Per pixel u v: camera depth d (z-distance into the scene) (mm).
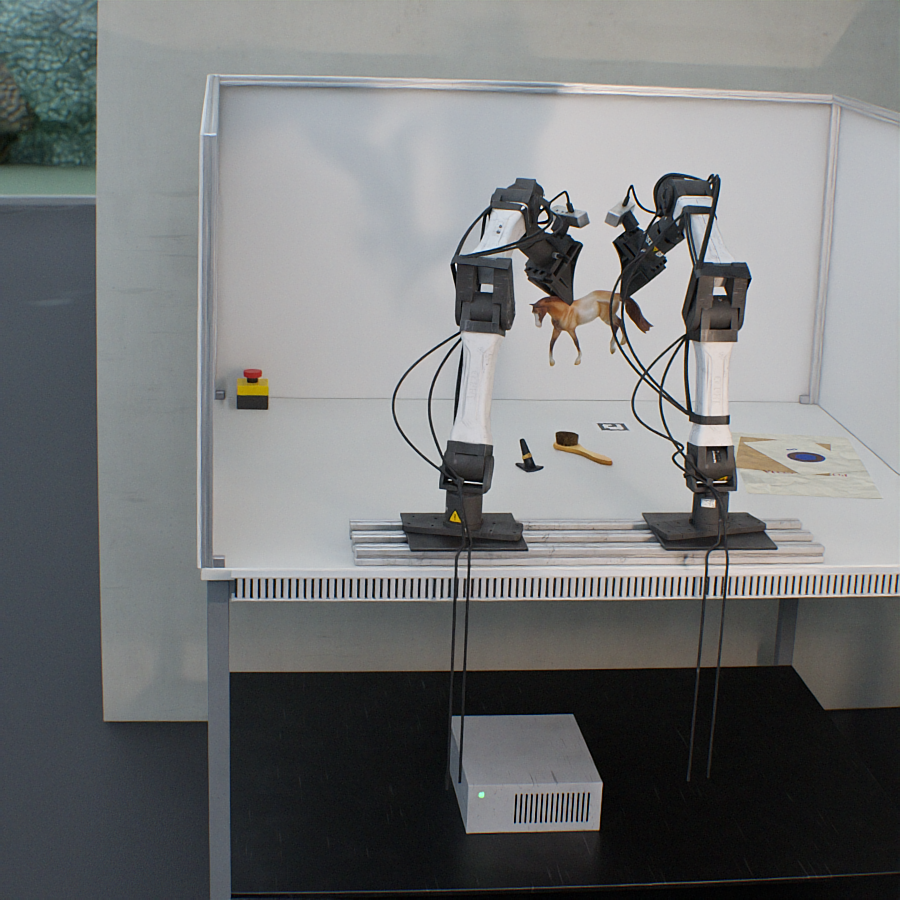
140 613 4553
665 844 3612
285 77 4046
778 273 4308
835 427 4187
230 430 3979
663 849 3592
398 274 4211
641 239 3482
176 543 4517
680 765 3962
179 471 4470
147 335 4374
